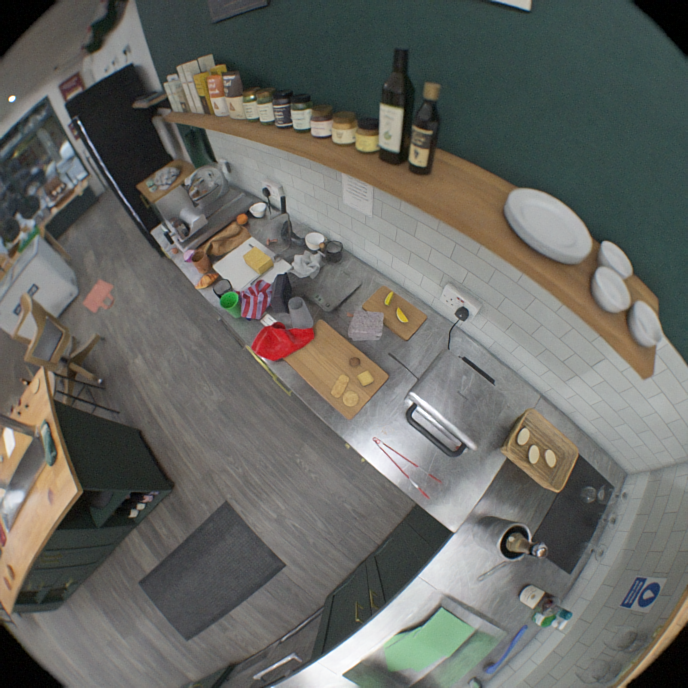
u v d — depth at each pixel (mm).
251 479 1668
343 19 418
